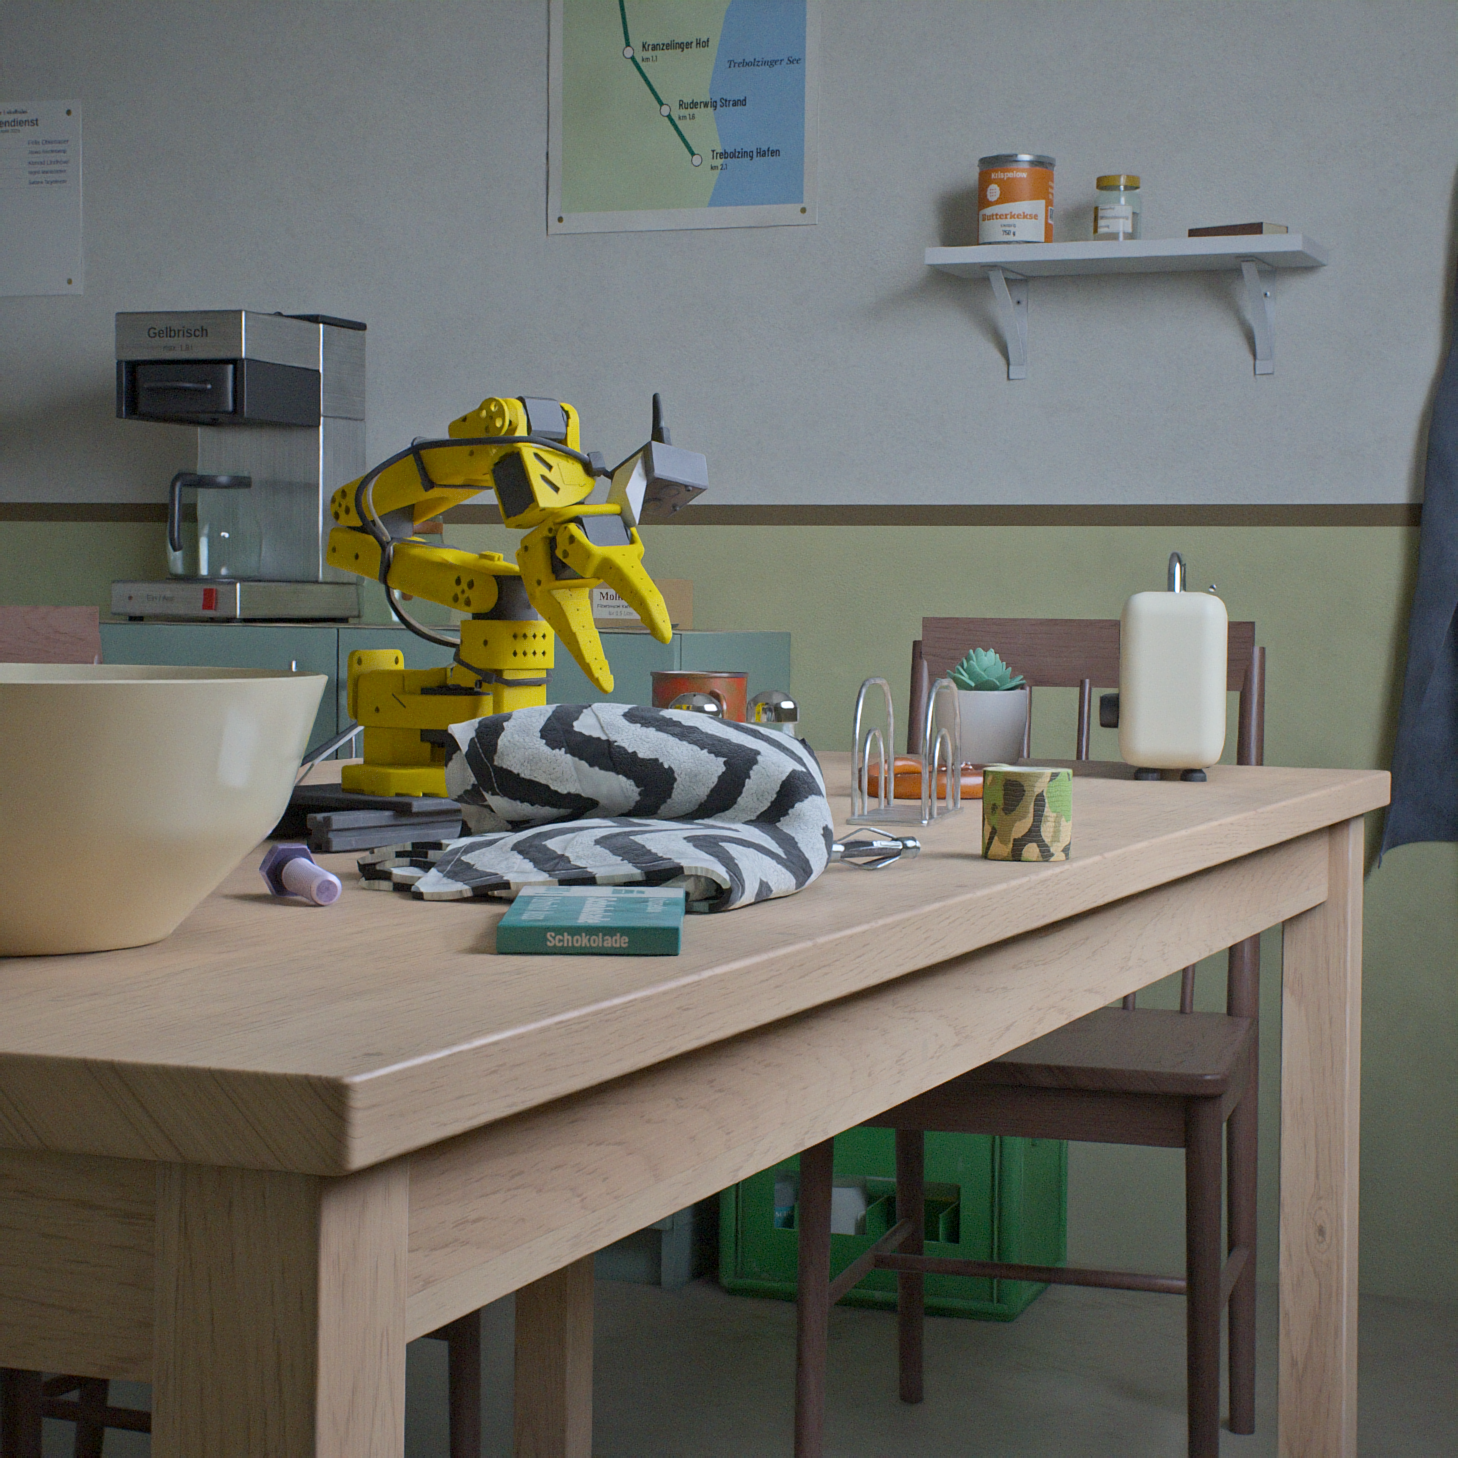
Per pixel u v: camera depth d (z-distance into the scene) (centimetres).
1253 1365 323.7
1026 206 390.2
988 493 408.0
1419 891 387.4
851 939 130.6
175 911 120.3
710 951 121.3
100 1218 96.6
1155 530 399.3
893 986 148.8
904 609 413.0
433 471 173.1
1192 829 192.7
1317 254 382.2
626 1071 108.0
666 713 152.1
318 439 428.6
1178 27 396.5
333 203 445.3
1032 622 330.3
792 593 419.2
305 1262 91.5
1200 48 395.5
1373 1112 390.5
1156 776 244.2
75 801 112.2
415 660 394.5
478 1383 281.2
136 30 457.3
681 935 122.6
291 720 119.4
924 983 153.5
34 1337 97.7
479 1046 96.7
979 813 203.1
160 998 105.5
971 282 408.1
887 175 412.3
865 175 413.5
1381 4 386.5
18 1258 97.8
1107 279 400.9
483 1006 104.2
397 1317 96.2
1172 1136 282.7
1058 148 403.0
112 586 415.9
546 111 431.7
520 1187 109.1
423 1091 93.1
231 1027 98.6
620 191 427.1
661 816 150.7
